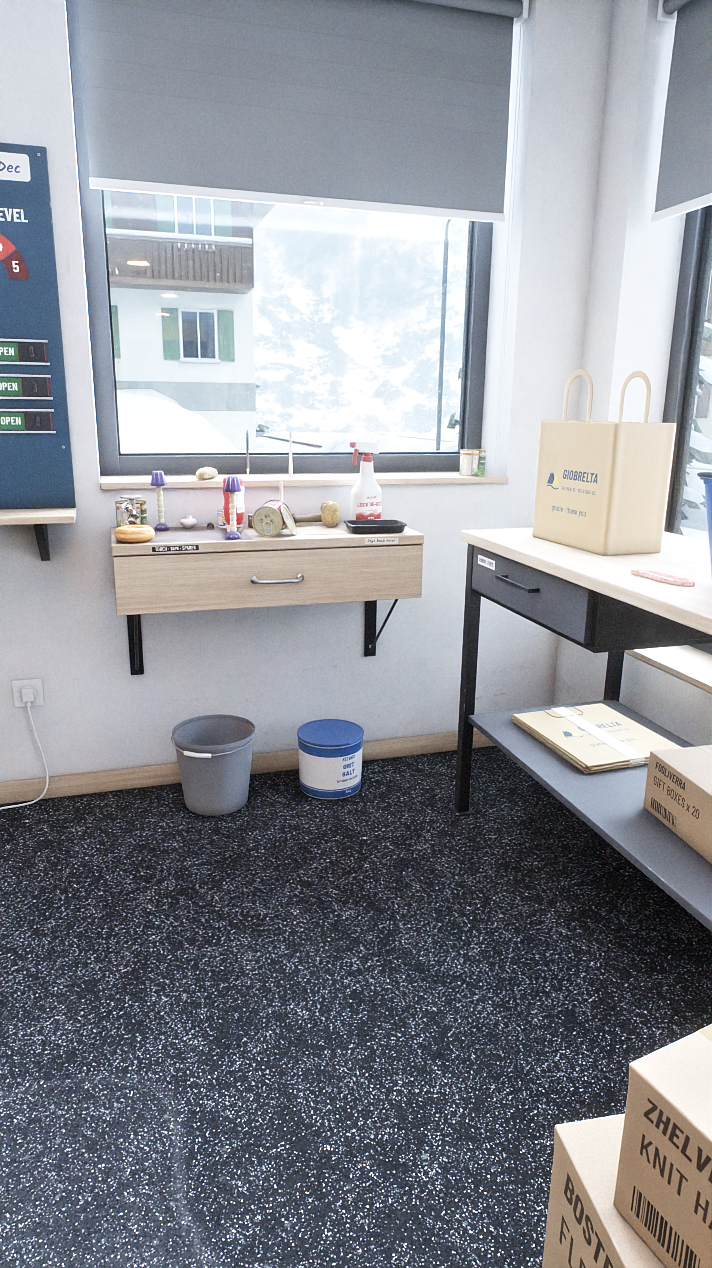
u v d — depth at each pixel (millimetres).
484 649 2825
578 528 1945
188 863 2153
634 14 2278
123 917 1923
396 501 2584
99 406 2438
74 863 2146
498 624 2815
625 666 2528
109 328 2389
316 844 2254
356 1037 1565
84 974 1729
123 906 1965
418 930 1888
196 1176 1279
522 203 2455
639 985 1716
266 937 1857
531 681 2918
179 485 2355
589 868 2152
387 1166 1300
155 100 2155
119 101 2132
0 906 1959
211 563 2132
